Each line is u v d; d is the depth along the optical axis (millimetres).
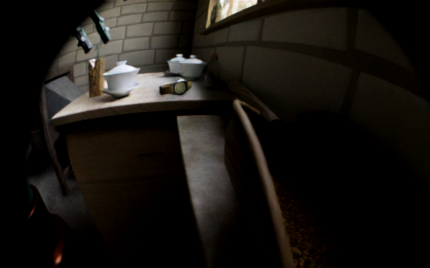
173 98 380
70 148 343
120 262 637
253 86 424
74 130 327
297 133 197
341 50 180
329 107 223
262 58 367
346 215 152
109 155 399
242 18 394
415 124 109
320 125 185
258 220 89
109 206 477
